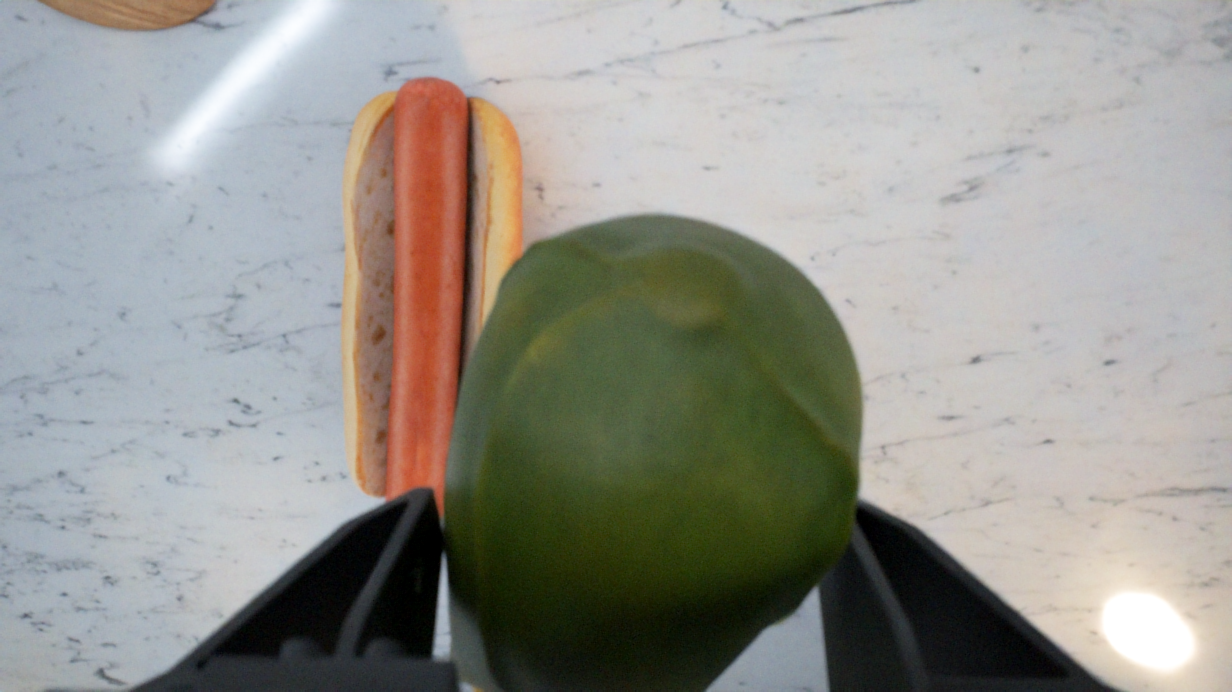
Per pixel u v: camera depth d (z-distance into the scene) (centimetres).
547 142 25.4
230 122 26.1
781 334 10.1
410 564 12.7
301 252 27.2
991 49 23.4
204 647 11.4
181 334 28.5
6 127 26.9
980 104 23.9
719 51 24.1
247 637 11.9
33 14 25.7
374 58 25.1
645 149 25.2
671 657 11.7
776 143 24.8
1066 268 25.0
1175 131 23.6
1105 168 24.1
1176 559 27.5
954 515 27.8
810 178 25.0
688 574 10.3
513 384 10.2
